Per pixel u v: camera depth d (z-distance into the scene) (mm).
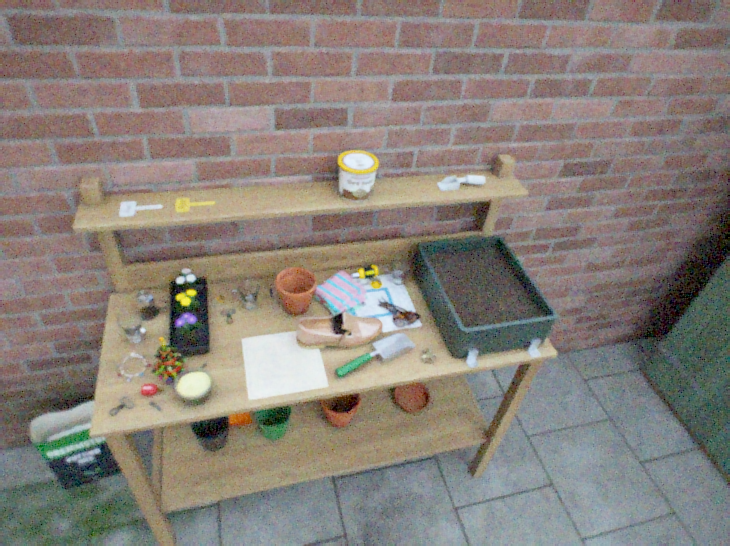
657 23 1494
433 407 2033
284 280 1554
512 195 1592
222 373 1381
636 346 2785
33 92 1185
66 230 1445
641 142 1801
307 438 1882
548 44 1446
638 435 2364
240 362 1414
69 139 1279
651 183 1966
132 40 1162
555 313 1493
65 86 1192
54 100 1206
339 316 1500
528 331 1491
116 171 1365
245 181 1490
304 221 1649
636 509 2097
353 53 1319
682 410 2394
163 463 1760
